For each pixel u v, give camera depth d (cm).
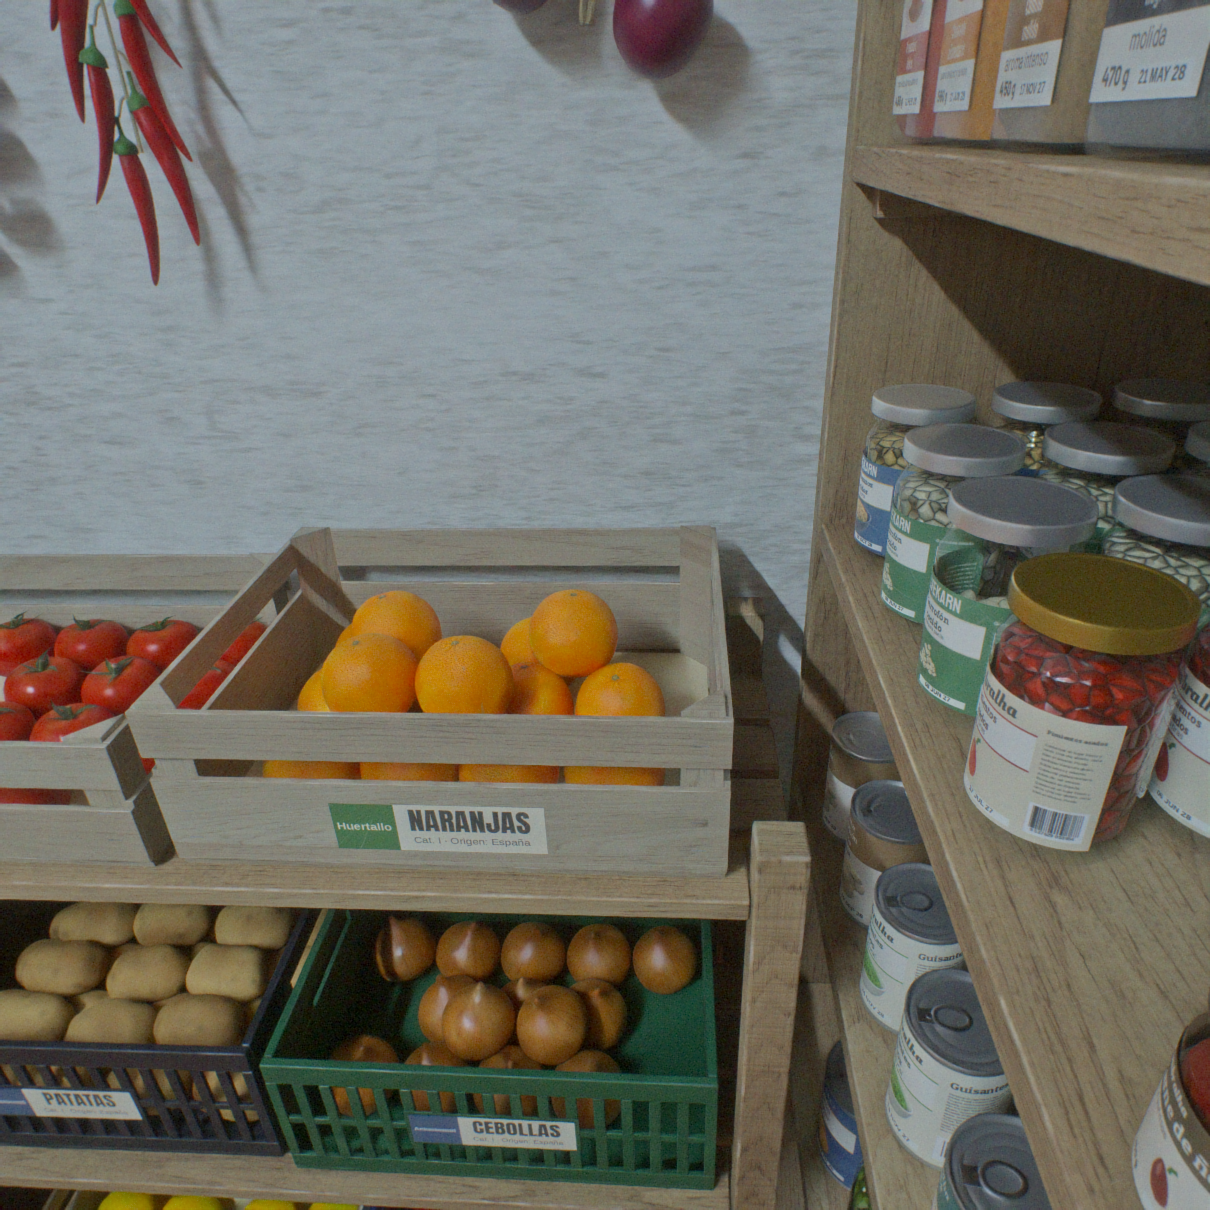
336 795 59.1
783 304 73.4
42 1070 79.1
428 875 62.1
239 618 71.0
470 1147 79.2
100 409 82.1
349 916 95.5
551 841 59.7
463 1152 83.3
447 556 82.9
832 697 86.5
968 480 49.3
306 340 77.6
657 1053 91.5
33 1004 89.2
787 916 58.1
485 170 70.0
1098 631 35.2
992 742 40.9
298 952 87.4
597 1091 73.7
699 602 81.2
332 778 64.3
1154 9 26.9
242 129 69.7
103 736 58.5
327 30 66.0
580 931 99.1
